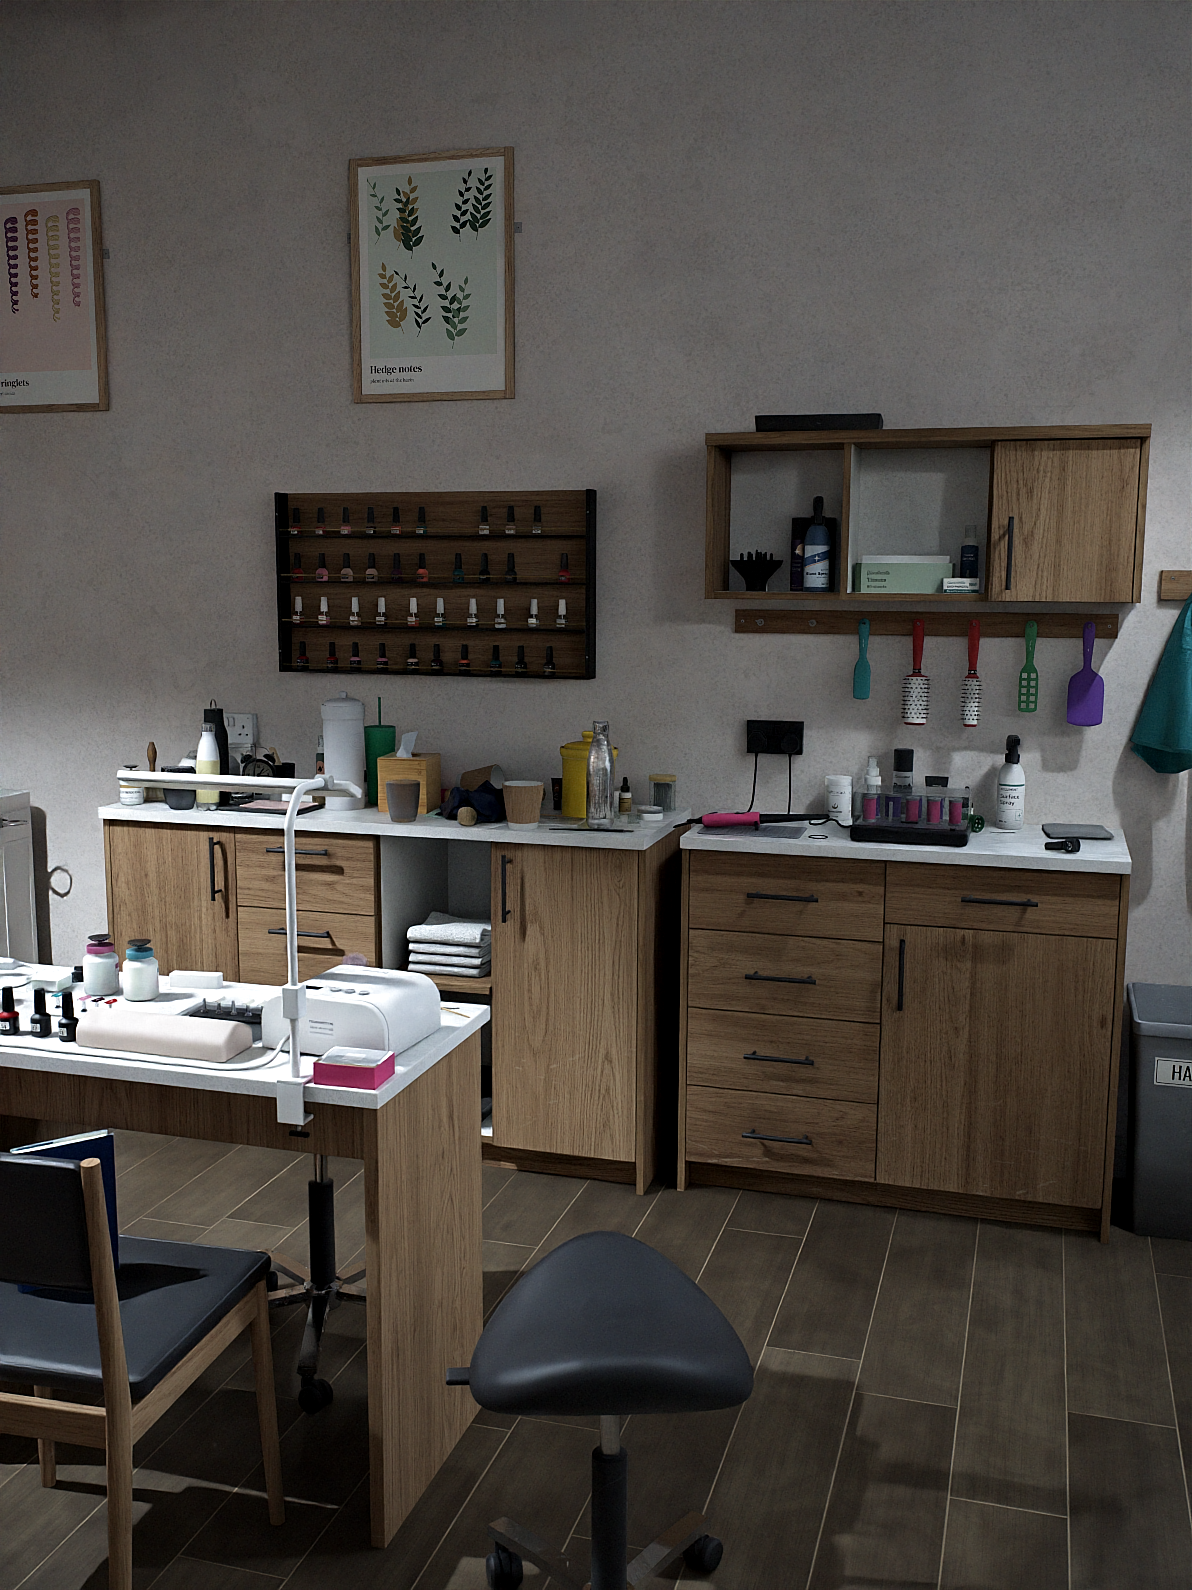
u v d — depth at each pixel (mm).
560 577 4045
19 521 4556
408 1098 2402
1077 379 3649
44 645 4592
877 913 3540
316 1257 3009
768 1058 3622
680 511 3973
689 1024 3713
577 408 4013
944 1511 2501
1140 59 3512
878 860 3522
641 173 3878
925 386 3752
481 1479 2584
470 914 4301
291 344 4222
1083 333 3631
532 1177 3864
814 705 3944
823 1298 3229
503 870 3694
